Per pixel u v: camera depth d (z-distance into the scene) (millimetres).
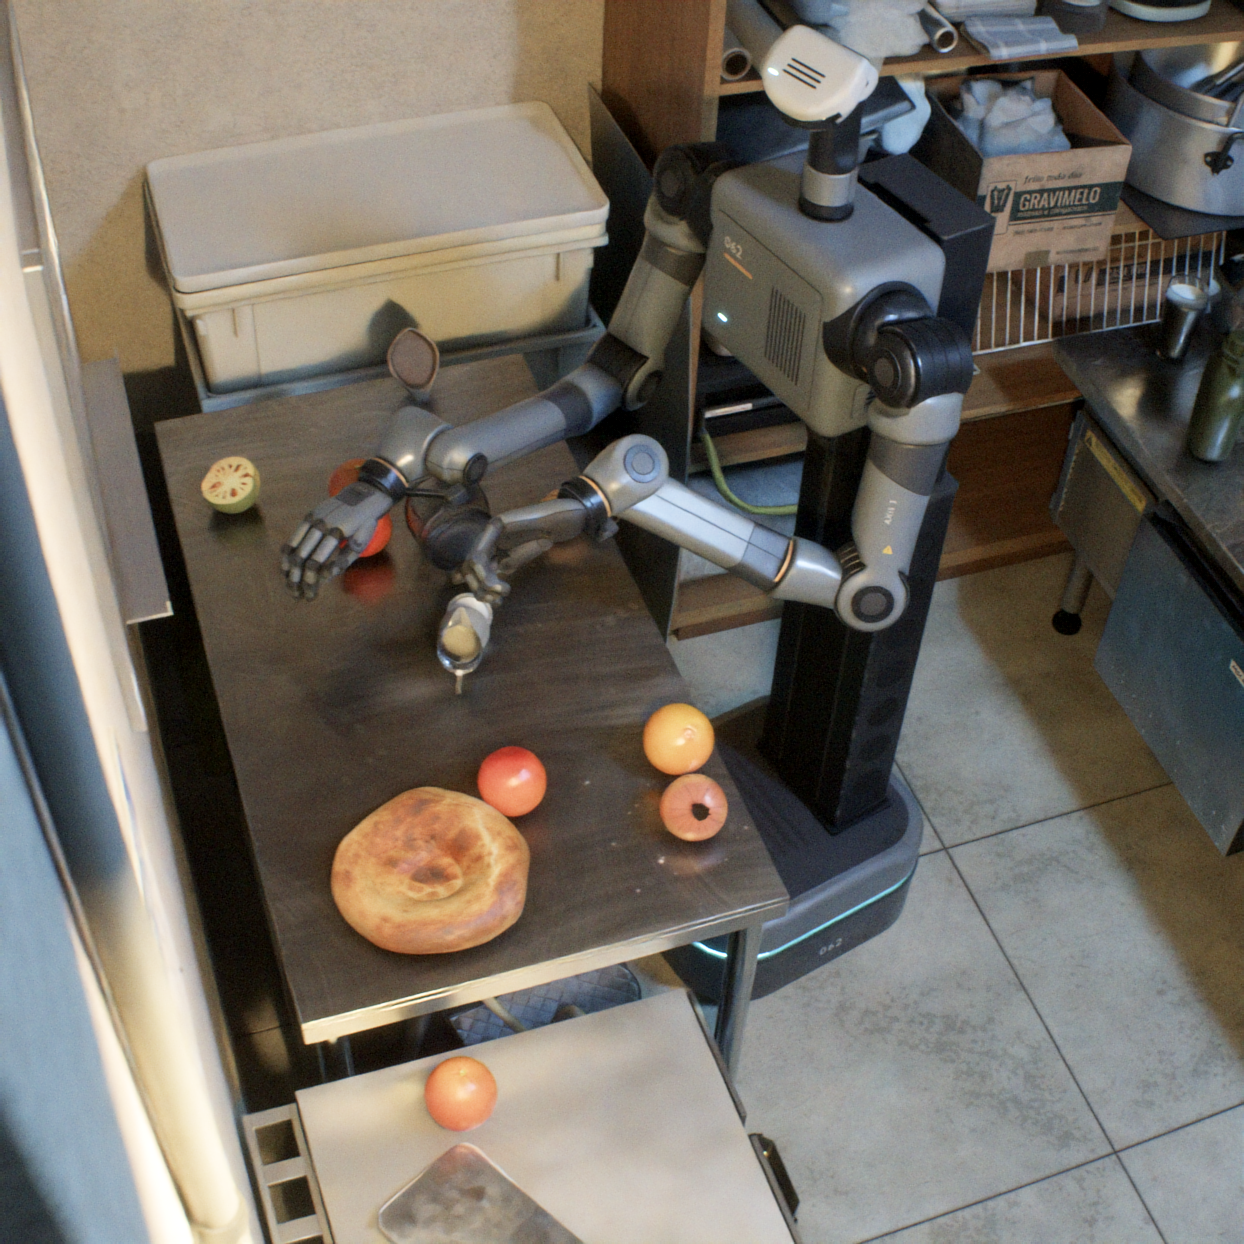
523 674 2151
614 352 2344
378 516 2125
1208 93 3299
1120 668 3030
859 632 2569
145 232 2955
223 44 2760
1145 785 3283
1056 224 2896
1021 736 3360
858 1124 2763
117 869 523
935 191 2137
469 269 2811
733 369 3103
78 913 565
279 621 2198
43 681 457
